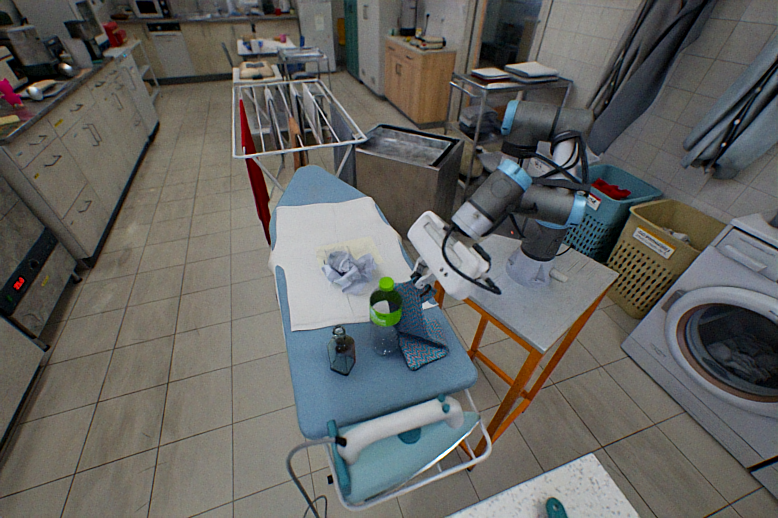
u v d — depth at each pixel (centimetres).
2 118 181.6
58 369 166.4
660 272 170.4
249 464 135.4
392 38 408.9
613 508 54.0
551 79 234.9
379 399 65.3
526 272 87.5
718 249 127.0
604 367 169.1
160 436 143.1
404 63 393.5
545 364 170.3
